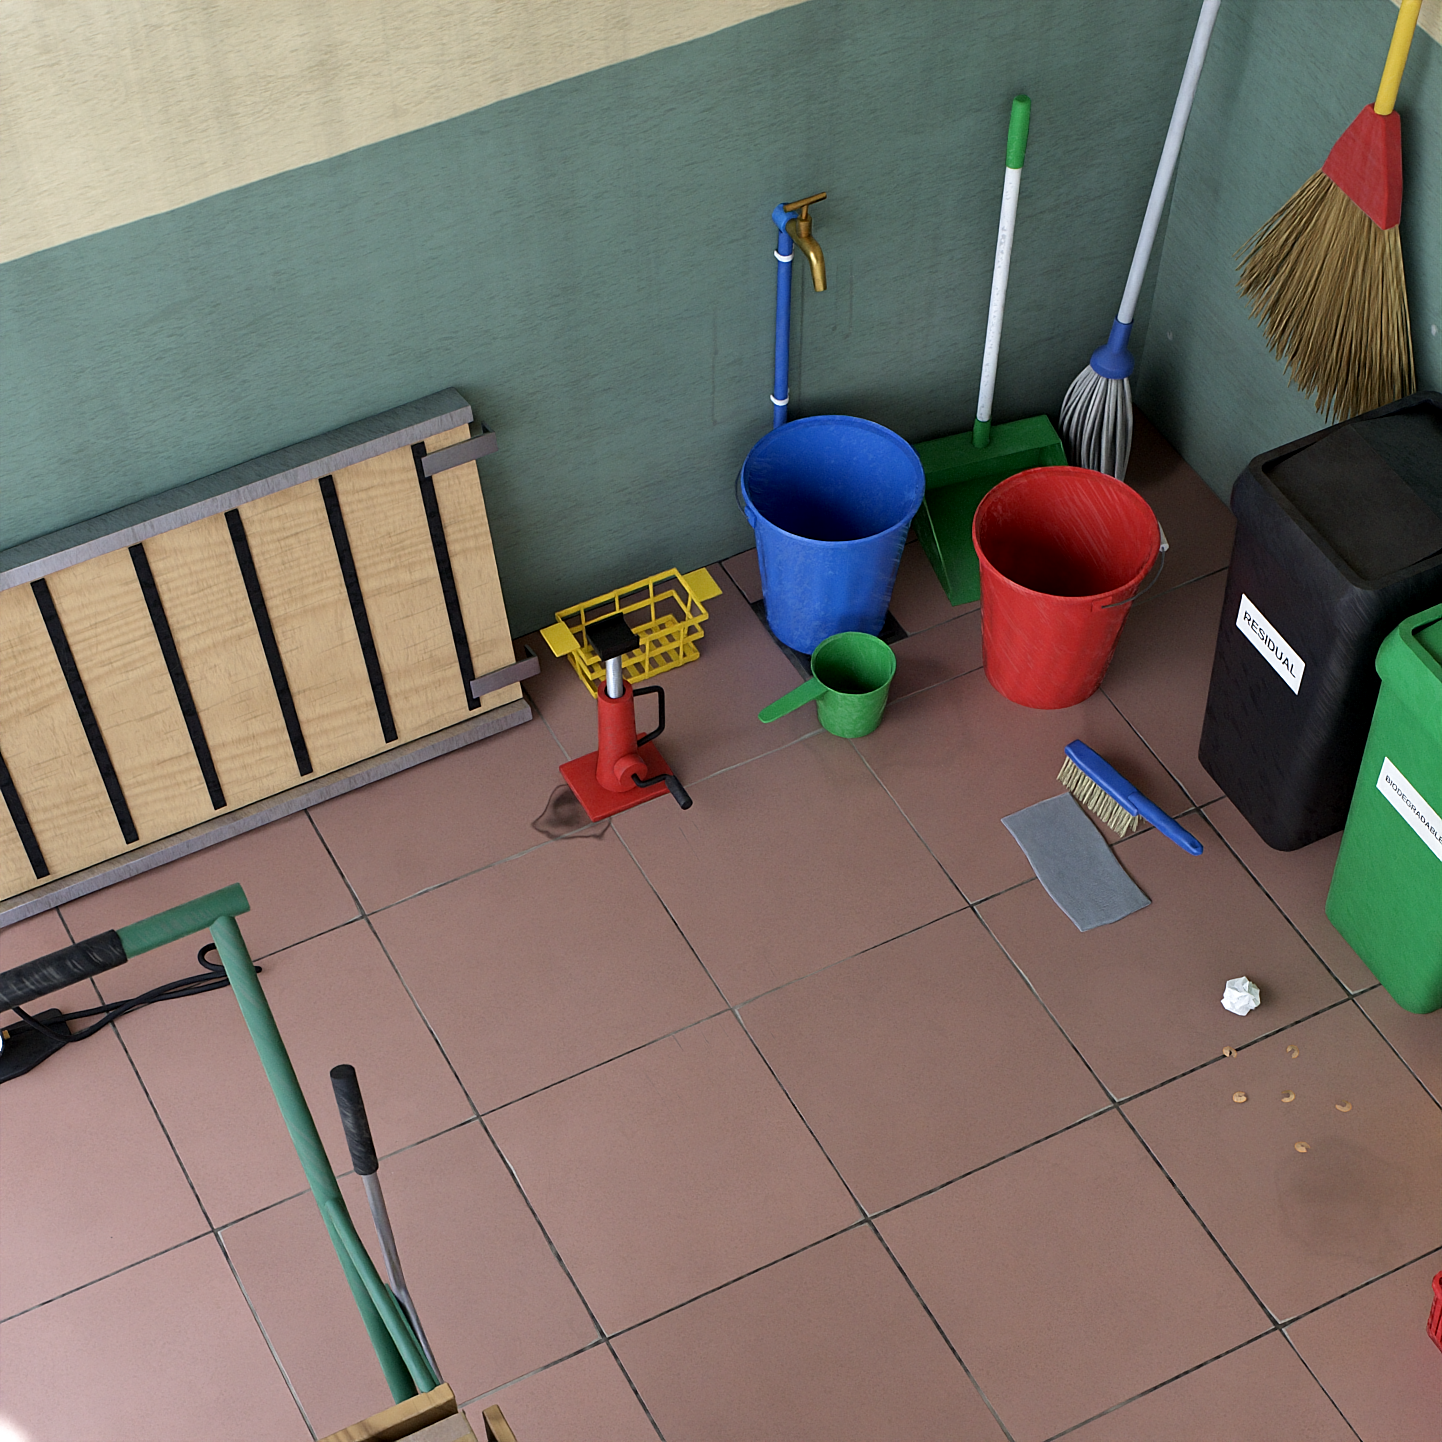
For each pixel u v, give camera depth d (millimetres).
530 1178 3253
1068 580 3694
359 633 3435
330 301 3094
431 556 3411
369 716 3540
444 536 3395
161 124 2790
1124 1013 3381
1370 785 3195
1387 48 3107
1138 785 3590
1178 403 3888
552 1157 3269
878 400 3715
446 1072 3341
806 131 3240
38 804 3385
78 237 2853
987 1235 3201
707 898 3490
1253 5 3313
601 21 2958
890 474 3631
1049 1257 3184
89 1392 3096
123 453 3128
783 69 3142
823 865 3519
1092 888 3488
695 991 3407
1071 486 3564
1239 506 3167
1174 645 3731
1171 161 3446
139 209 2862
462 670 3557
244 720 3448
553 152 3075
